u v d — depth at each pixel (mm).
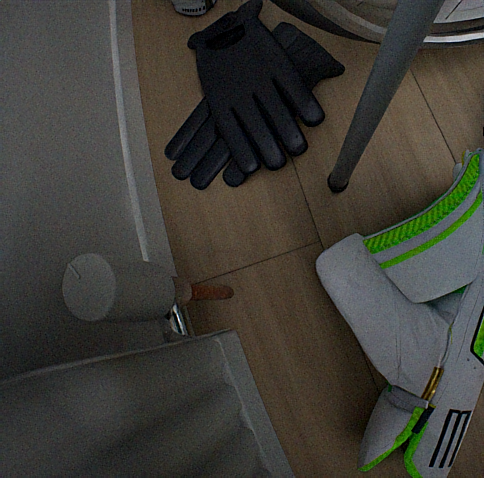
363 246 346
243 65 492
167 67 531
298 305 428
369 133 312
